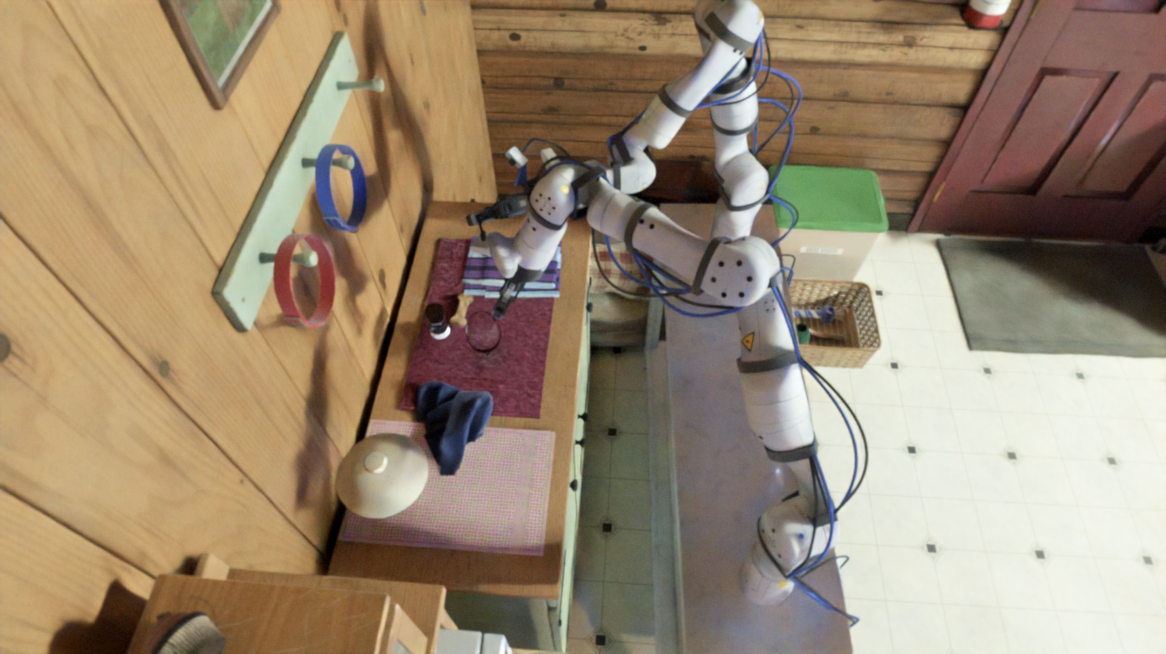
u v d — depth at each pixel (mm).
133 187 761
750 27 1188
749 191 1549
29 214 625
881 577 2127
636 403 2485
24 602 640
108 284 732
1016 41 2215
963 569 2136
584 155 2757
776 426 1046
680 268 1038
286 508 1172
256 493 1069
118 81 727
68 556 693
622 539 2207
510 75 2482
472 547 1328
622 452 2378
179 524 877
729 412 1562
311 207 1207
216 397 947
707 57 1215
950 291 2753
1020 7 2118
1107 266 2812
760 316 1068
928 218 2858
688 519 1423
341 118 1310
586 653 2017
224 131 930
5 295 605
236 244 966
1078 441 2375
